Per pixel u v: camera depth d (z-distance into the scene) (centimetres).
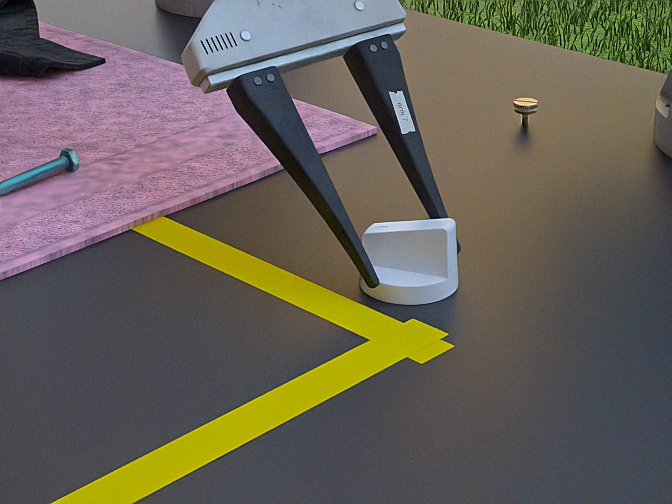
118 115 94.9
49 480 57.6
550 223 79.5
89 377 65.0
